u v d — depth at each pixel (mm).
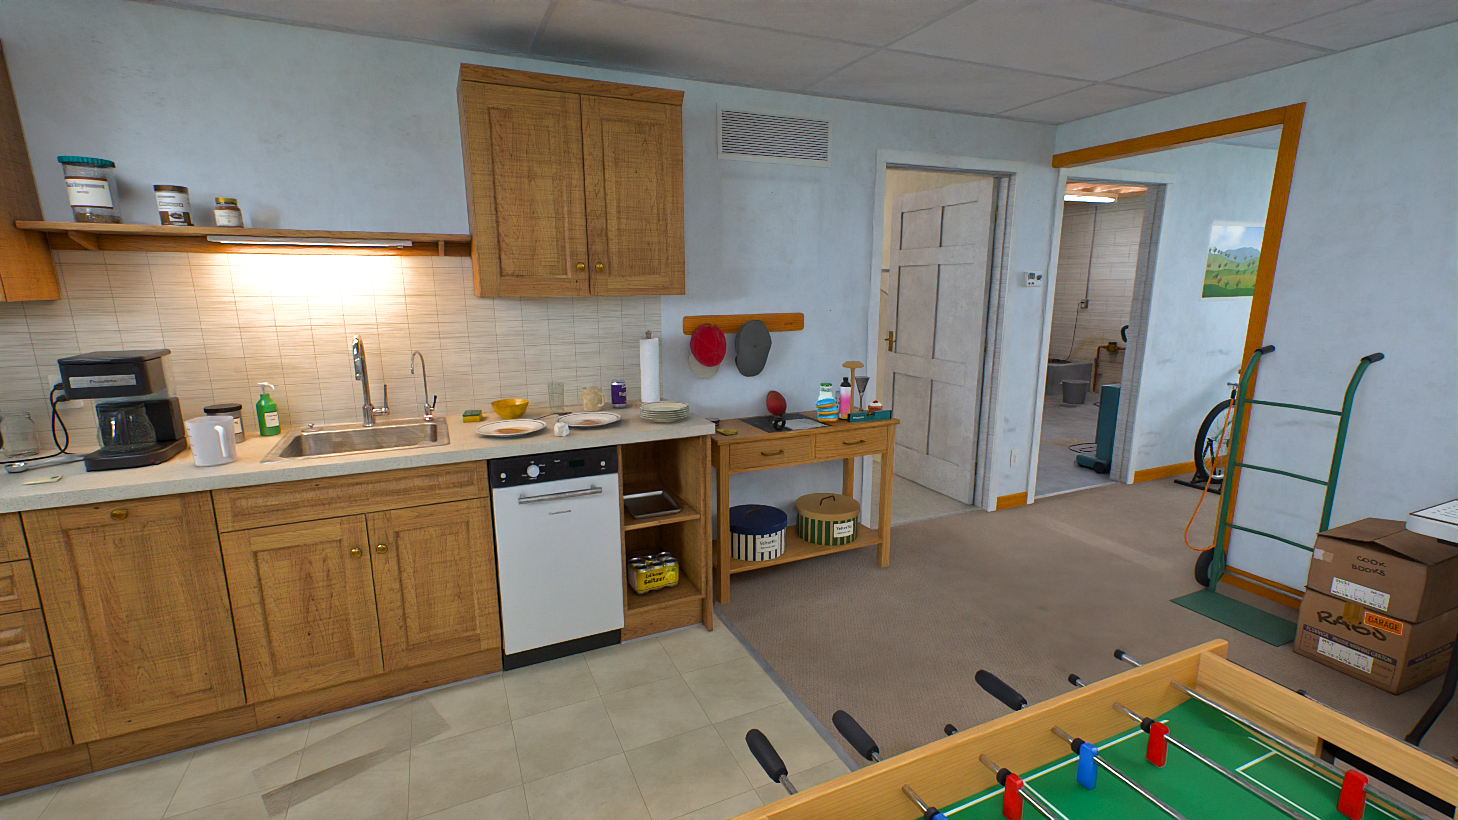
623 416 2651
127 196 2158
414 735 2124
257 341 2364
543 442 2245
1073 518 3992
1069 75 2848
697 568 2723
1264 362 2941
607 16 2167
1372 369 2618
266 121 2268
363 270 2457
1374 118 2555
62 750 1941
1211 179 4407
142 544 1871
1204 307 4640
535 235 2383
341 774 1964
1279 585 2960
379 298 2496
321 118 2328
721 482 2836
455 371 2655
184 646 1959
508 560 2301
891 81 2895
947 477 4365
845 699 2284
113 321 2194
